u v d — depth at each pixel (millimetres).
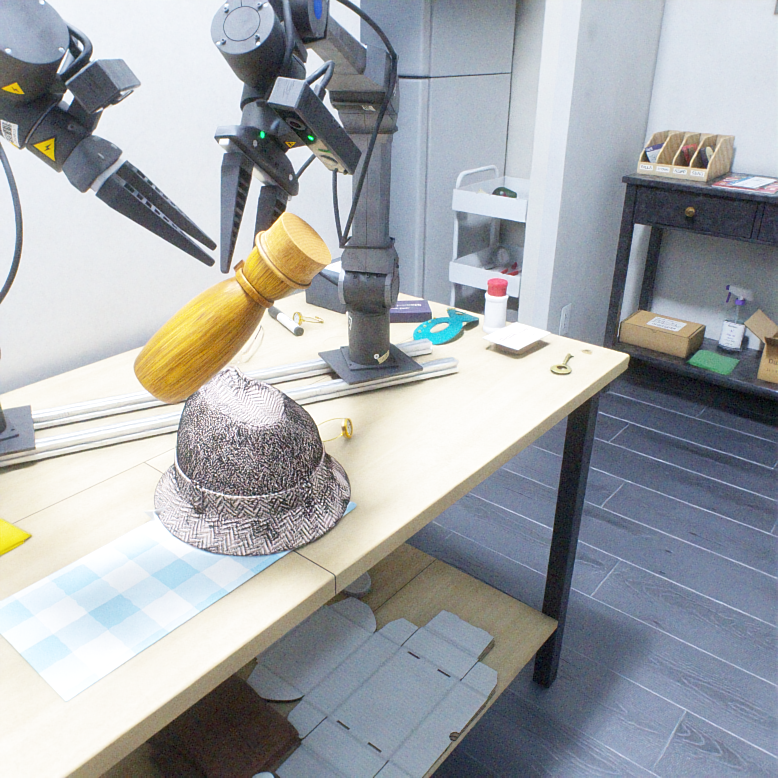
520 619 1492
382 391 1128
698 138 2634
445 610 1514
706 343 2842
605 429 2626
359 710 1276
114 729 576
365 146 1019
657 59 2706
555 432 2603
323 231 1592
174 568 749
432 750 1205
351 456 955
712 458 2449
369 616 1485
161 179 1247
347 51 825
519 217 2650
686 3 2581
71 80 506
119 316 1260
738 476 2349
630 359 3113
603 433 2599
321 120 639
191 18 1202
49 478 901
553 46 2260
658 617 1776
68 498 863
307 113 618
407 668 1363
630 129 2699
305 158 1489
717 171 2527
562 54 2251
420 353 1247
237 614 693
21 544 784
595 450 2492
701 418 2706
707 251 2826
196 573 742
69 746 562
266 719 1221
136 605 700
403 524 825
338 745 1212
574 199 2501
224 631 673
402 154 2772
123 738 576
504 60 2977
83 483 892
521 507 2189
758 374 2543
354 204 988
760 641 1704
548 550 2007
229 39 614
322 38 727
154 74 1181
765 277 2722
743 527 2104
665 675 1613
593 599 1832
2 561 759
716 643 1699
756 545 2029
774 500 2228
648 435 2588
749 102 2560
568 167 2399
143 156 1208
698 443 2539
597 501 2219
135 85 589
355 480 903
